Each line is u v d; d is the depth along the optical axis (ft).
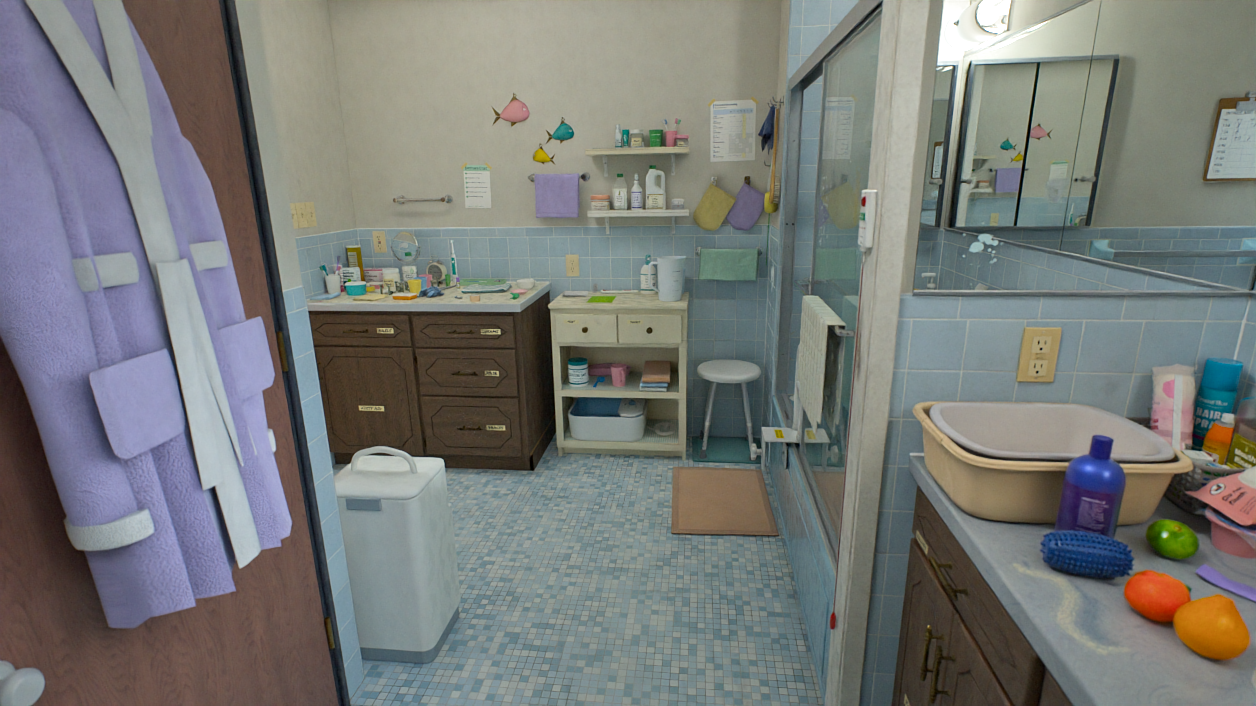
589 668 6.196
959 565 3.755
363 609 6.171
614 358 11.479
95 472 2.802
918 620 4.430
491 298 9.820
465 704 5.797
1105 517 3.178
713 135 10.307
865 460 4.574
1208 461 3.730
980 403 4.278
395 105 10.769
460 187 11.015
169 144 3.282
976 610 3.519
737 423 11.572
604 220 10.881
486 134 10.723
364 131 10.948
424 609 6.125
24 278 2.554
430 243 11.331
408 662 6.294
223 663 4.279
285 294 4.866
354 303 9.624
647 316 9.978
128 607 3.084
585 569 7.768
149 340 3.022
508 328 9.494
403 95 10.709
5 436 2.911
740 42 9.898
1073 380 4.298
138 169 2.973
